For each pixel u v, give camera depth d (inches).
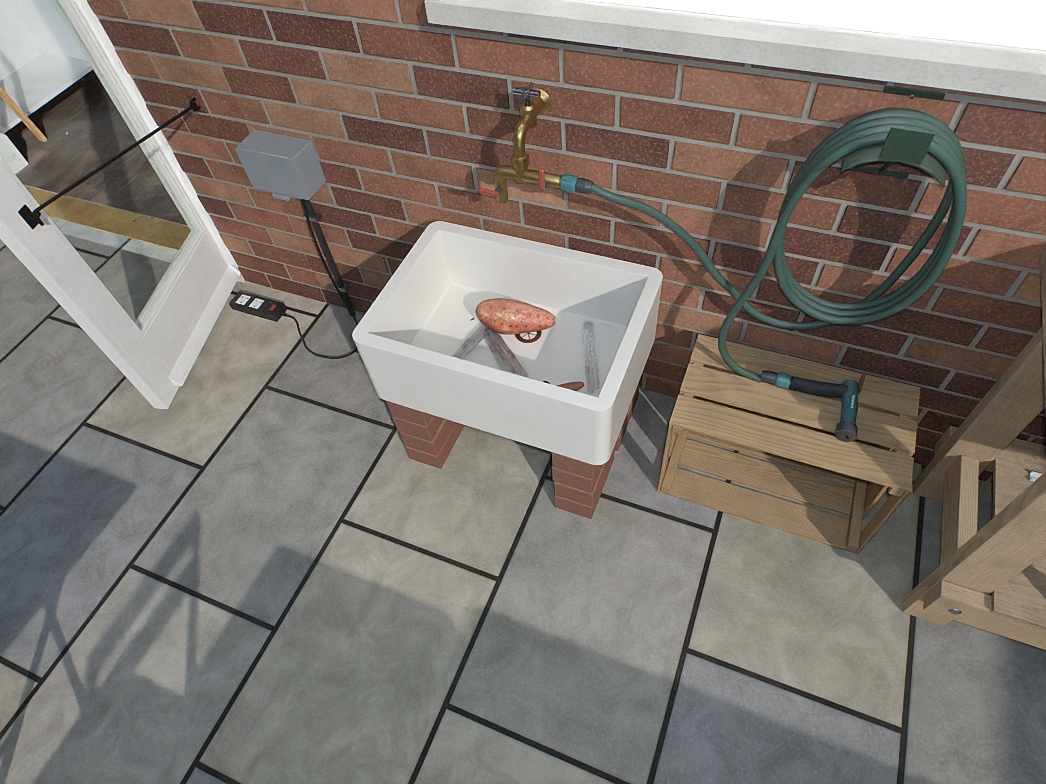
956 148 41.45
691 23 43.35
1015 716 55.23
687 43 43.62
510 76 52.44
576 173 57.07
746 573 63.87
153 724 59.83
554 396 53.00
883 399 58.89
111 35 65.53
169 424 79.42
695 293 62.54
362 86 58.79
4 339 89.84
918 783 53.00
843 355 61.66
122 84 70.02
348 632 63.36
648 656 60.11
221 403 80.71
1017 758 53.51
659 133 51.34
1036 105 40.34
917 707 56.14
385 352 57.42
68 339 88.96
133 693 61.54
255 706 60.08
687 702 57.68
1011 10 39.21
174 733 59.25
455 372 55.54
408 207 68.39
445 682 60.07
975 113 41.77
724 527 66.75
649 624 61.74
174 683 61.79
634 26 44.07
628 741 56.24
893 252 51.58
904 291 50.13
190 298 83.15
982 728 54.91
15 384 84.96
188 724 59.60
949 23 40.02
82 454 77.78
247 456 75.93
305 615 64.63
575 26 45.58
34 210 59.36
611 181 56.39
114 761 58.28
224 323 88.57
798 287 54.71
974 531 55.99
